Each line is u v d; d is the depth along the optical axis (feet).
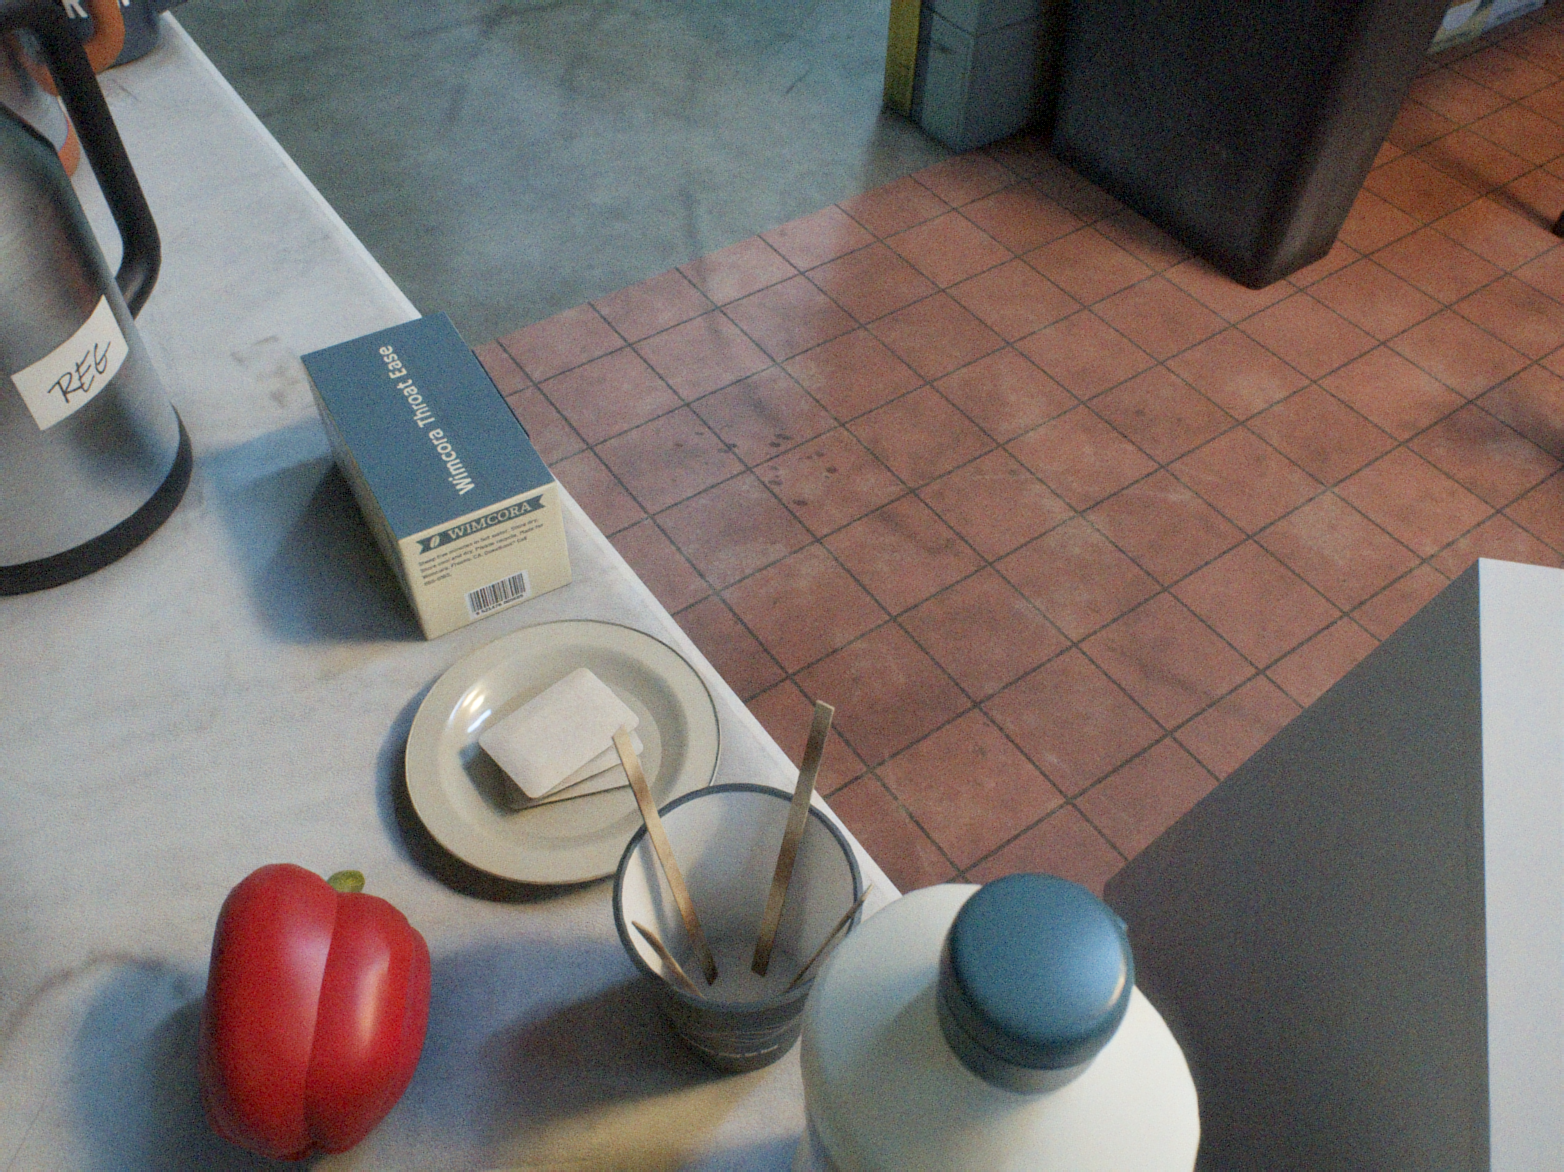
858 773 4.649
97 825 1.732
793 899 1.540
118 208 2.094
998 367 6.088
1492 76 7.920
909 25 7.080
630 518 5.422
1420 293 6.518
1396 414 5.934
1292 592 5.236
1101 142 6.866
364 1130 1.409
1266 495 5.585
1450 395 6.026
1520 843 1.542
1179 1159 0.918
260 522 2.087
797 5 8.321
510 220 6.760
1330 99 5.643
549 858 1.663
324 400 1.946
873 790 4.605
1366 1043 1.801
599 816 1.738
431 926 1.650
